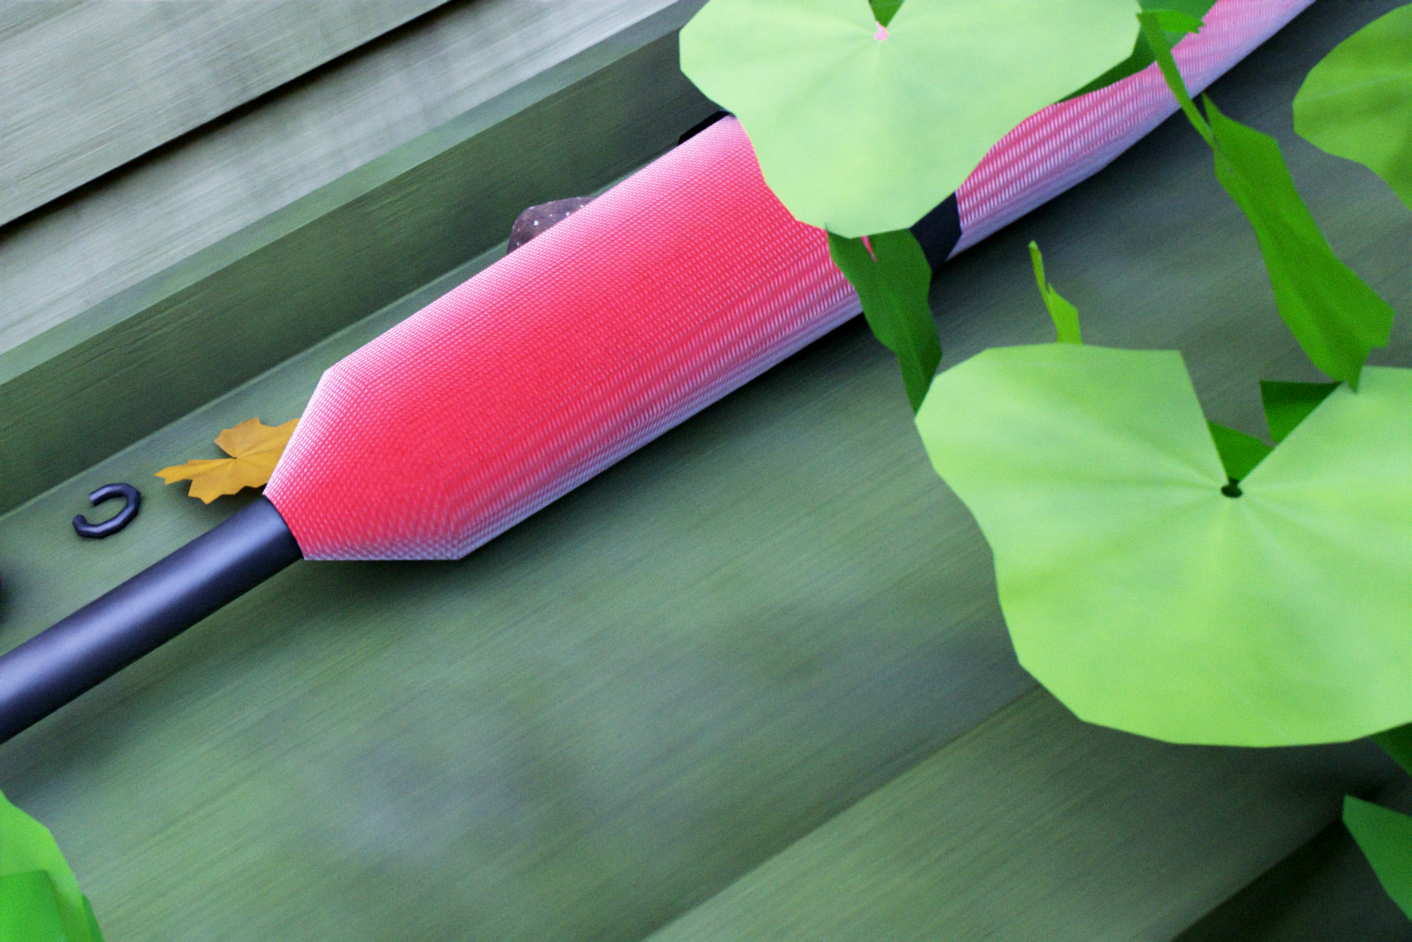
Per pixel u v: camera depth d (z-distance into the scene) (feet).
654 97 1.498
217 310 1.398
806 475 0.893
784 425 0.956
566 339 0.890
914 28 0.471
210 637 1.026
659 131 1.521
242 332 1.421
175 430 1.421
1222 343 0.841
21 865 0.393
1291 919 0.425
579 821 0.709
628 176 1.526
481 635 0.887
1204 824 0.418
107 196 1.604
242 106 1.626
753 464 0.929
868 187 0.473
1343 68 0.595
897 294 0.532
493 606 0.910
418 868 0.727
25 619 1.179
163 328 1.382
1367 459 0.311
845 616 0.762
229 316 1.406
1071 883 0.419
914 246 0.566
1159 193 1.027
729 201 0.929
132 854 0.836
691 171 0.967
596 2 1.737
